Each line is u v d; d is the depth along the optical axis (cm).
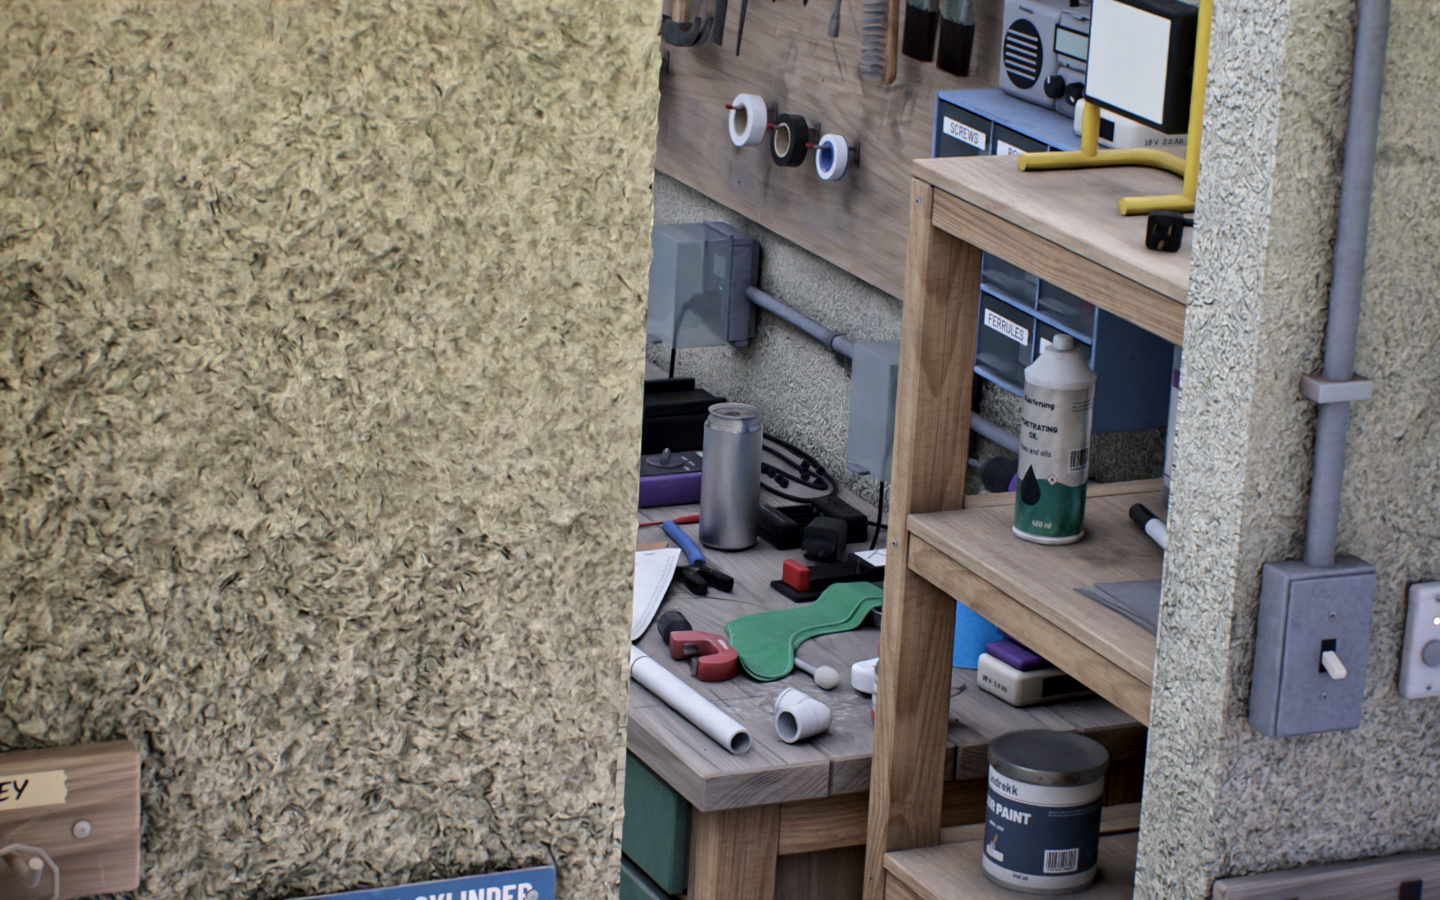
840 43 448.8
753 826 377.7
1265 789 278.1
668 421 468.4
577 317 159.5
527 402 159.3
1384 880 282.3
